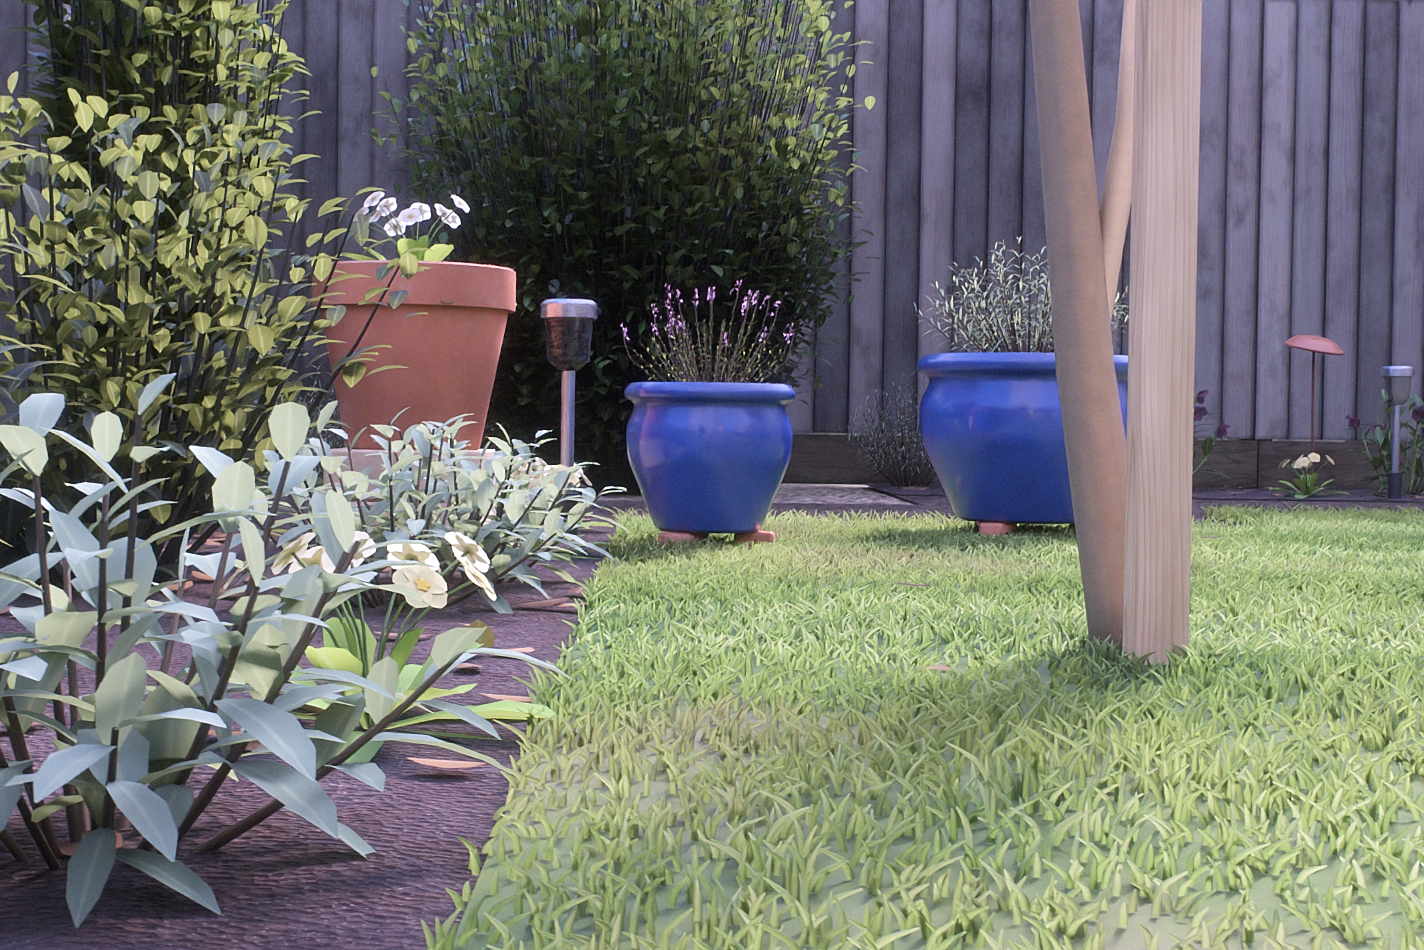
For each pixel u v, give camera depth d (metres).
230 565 0.822
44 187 1.757
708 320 4.596
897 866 0.745
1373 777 0.948
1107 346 1.485
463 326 2.497
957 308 5.669
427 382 2.490
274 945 0.620
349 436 2.543
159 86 2.577
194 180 1.852
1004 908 0.679
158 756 0.693
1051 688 1.249
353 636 1.052
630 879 0.649
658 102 4.498
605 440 4.654
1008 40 5.657
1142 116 1.395
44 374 1.583
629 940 0.633
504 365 4.634
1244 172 5.681
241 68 2.800
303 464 0.780
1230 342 5.687
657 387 2.576
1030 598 1.861
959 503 3.048
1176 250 1.389
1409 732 1.097
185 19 2.568
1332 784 0.926
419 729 1.042
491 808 0.848
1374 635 1.556
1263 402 5.695
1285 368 5.703
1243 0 5.665
